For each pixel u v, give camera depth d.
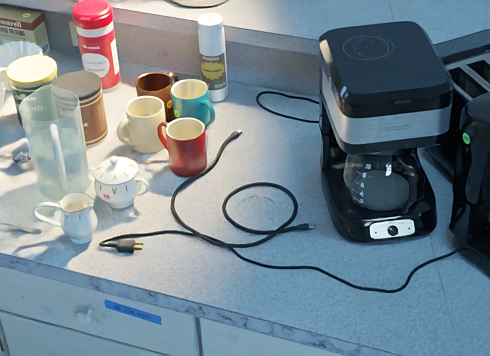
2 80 2.307
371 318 1.713
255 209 1.955
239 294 1.772
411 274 1.785
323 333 1.690
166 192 2.009
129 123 2.086
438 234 1.874
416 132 1.715
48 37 2.455
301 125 2.172
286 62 2.232
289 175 2.035
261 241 1.869
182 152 2.004
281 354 1.797
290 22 2.198
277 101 2.250
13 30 2.396
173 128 2.046
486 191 1.715
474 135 1.649
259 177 2.034
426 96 1.668
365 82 1.688
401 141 1.722
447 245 1.849
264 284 1.789
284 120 2.190
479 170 1.682
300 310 1.735
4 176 2.075
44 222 1.953
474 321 1.697
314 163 2.063
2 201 2.011
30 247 1.897
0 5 2.433
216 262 1.840
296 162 2.069
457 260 1.816
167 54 2.346
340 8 2.237
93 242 1.900
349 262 1.824
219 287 1.788
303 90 2.262
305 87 2.255
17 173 2.082
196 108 2.117
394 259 1.825
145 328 1.902
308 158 2.077
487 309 1.718
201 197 1.992
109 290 1.835
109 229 1.927
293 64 2.229
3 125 2.223
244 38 2.205
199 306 1.766
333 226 1.905
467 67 1.947
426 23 2.167
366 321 1.708
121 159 1.961
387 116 1.685
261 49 2.237
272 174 2.040
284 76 2.258
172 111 2.189
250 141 2.134
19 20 2.371
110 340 1.978
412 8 2.222
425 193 1.900
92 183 2.044
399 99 1.664
